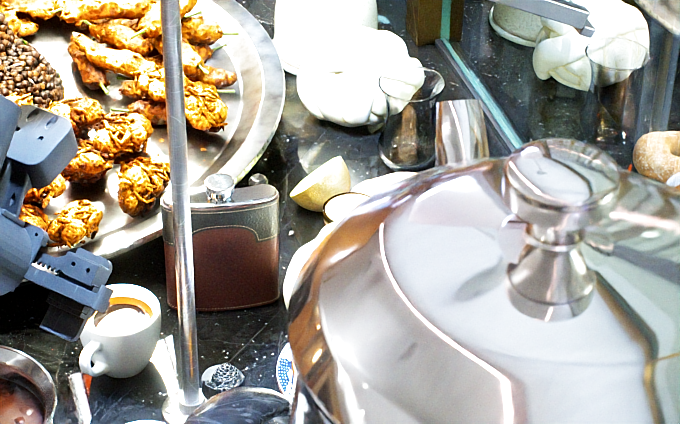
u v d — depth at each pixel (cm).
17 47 156.6
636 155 158.4
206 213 131.8
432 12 173.1
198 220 132.2
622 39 175.6
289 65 169.7
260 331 136.2
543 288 31.0
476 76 168.9
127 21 164.1
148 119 152.9
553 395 29.4
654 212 33.3
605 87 179.7
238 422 80.2
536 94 167.5
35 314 137.7
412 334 30.6
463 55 172.4
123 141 141.7
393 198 34.2
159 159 144.3
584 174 30.8
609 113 181.1
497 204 33.3
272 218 133.6
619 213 33.1
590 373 29.6
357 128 161.8
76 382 130.7
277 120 152.0
